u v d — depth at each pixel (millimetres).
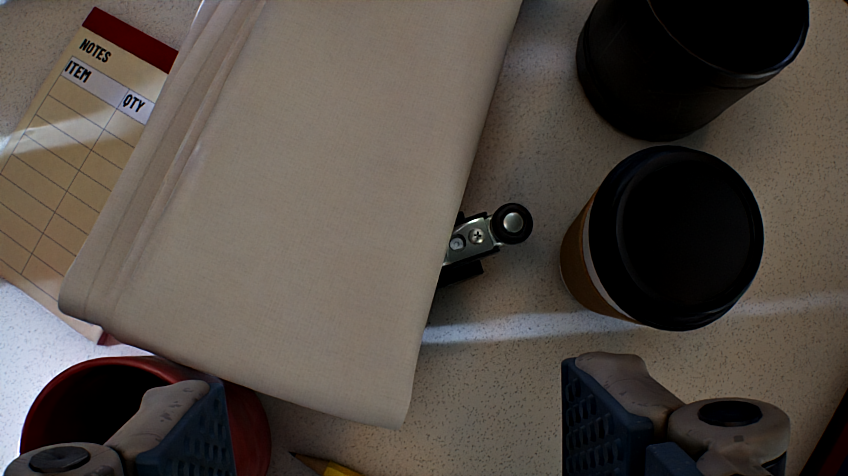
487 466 332
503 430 334
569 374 116
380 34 281
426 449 332
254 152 259
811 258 351
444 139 268
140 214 262
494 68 283
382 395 248
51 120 337
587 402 103
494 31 284
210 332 247
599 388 103
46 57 349
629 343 342
